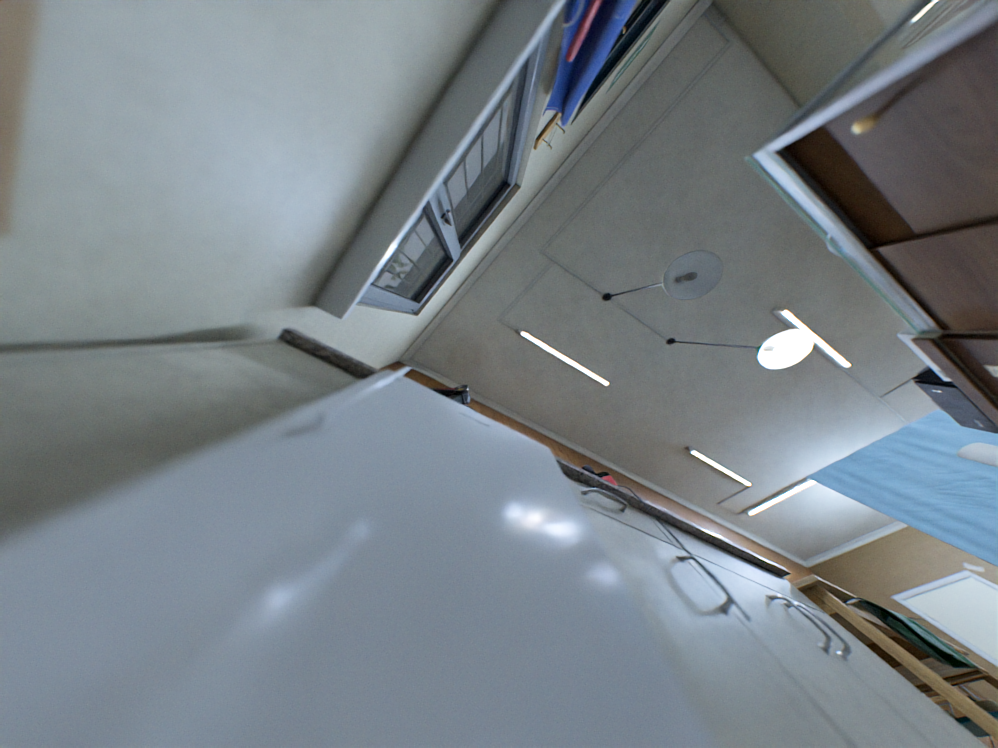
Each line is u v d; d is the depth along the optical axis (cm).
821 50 151.2
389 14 34.3
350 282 66.4
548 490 46.9
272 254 47.2
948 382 79.4
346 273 65.5
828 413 283.7
